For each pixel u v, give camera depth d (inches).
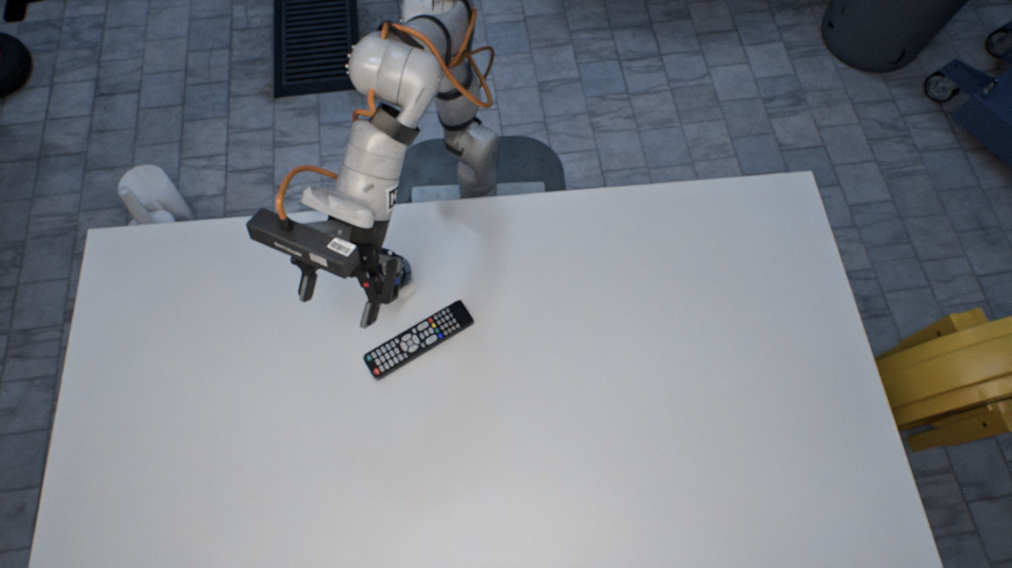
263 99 86.98
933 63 90.38
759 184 48.39
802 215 47.38
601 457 40.45
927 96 88.11
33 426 69.64
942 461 68.99
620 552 38.30
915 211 81.01
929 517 66.76
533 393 42.01
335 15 92.96
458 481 39.81
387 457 40.34
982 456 69.23
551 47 90.94
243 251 45.85
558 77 88.86
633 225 46.94
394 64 28.77
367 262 32.16
